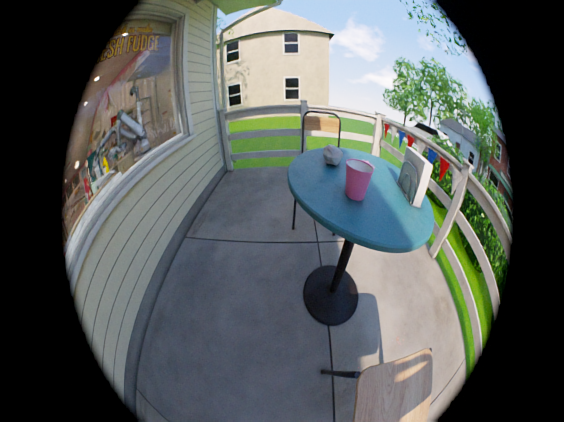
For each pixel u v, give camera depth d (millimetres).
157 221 906
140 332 470
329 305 818
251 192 1852
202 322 729
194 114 1327
